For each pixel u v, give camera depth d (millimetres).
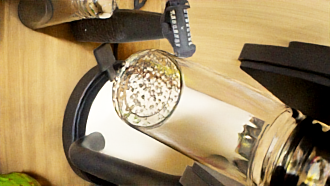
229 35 399
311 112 69
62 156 387
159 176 235
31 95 323
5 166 330
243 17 370
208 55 437
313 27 294
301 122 72
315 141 67
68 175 405
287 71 55
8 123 315
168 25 240
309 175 65
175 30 237
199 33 434
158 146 299
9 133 320
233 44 400
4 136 316
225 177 83
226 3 380
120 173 254
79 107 352
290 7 308
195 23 432
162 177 234
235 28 387
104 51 322
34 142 348
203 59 446
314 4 276
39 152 358
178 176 234
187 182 80
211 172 78
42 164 368
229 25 392
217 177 74
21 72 303
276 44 349
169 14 230
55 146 373
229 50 408
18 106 316
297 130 72
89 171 281
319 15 278
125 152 327
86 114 353
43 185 380
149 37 261
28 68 307
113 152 338
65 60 338
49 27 305
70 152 299
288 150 73
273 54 59
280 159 74
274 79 64
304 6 290
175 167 293
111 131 332
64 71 343
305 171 66
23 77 307
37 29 296
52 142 367
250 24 366
